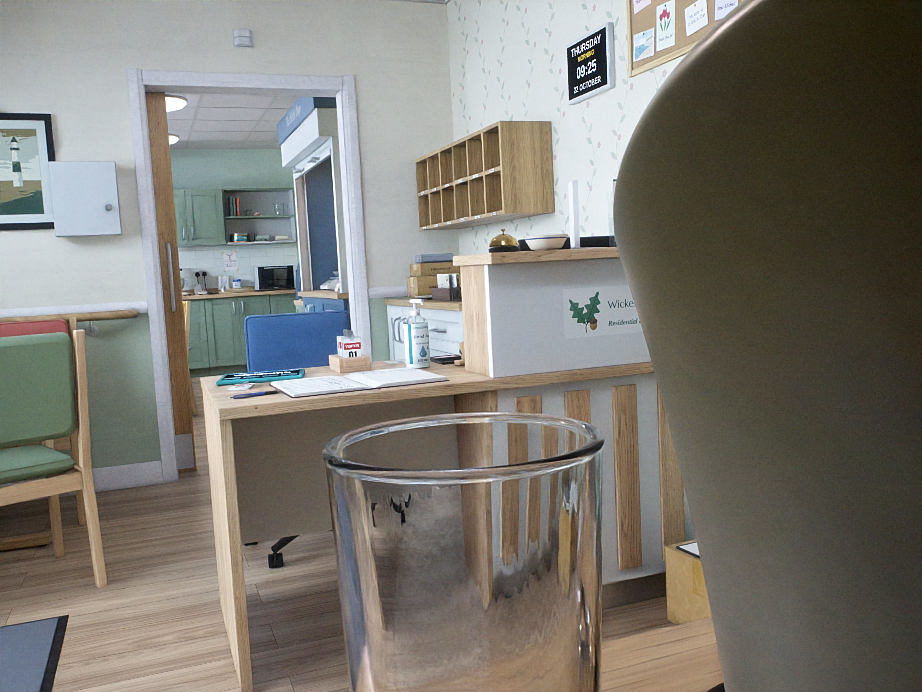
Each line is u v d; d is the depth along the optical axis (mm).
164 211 4383
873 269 85
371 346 4693
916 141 78
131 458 4278
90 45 4073
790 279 93
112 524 3629
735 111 91
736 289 101
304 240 6850
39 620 2610
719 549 126
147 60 4170
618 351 2393
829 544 102
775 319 97
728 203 97
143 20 4150
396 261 4710
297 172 6405
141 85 4159
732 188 96
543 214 3793
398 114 4653
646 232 116
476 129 4448
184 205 9075
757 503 111
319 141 5540
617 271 2372
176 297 4435
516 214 3690
